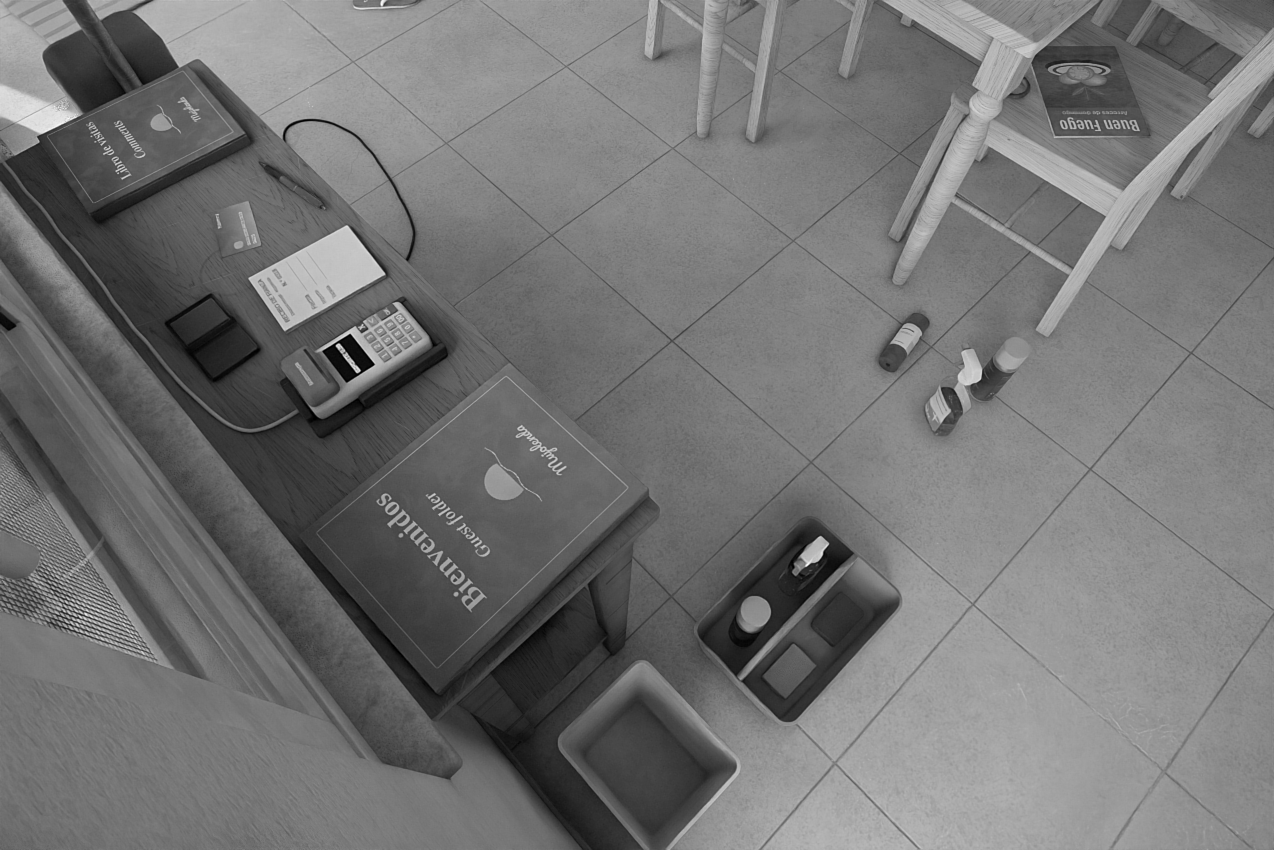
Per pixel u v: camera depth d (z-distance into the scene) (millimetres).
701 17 2498
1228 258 2100
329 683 702
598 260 2084
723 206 2166
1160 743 1577
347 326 1042
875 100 2345
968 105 1706
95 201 1105
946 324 2004
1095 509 1791
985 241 2120
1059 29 1388
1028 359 1961
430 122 2295
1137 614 1689
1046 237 2127
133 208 1126
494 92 2349
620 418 1883
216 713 426
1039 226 2143
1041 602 1699
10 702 190
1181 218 2158
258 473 951
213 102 1189
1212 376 1944
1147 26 2358
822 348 1971
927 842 1499
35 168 1157
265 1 2517
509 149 2251
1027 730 1586
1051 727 1589
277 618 727
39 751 185
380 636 869
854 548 1748
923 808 1524
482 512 908
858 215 2155
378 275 1070
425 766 674
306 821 305
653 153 2248
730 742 1573
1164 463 1842
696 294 2039
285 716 538
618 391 1915
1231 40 1880
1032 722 1593
